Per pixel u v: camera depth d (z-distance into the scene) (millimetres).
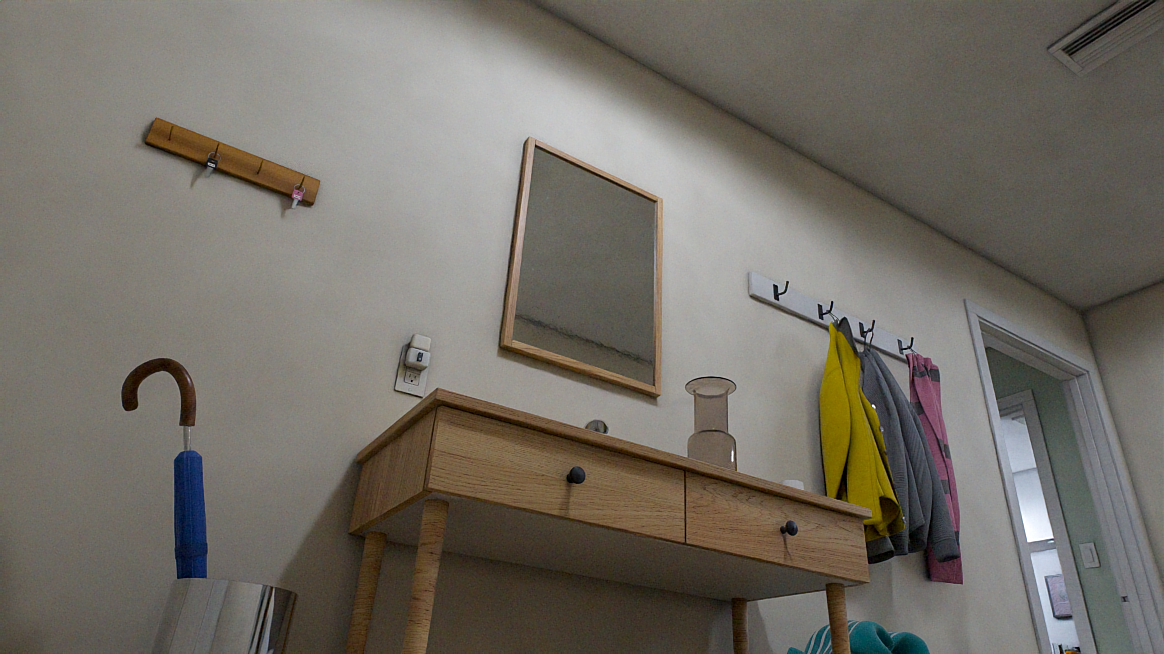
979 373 3173
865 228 3119
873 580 2327
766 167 2890
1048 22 2458
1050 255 3583
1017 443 5718
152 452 1395
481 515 1332
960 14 2451
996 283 3589
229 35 1825
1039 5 2405
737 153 2819
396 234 1866
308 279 1694
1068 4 2396
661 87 2716
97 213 1503
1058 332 3758
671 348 2235
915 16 2467
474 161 2096
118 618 1273
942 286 3288
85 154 1534
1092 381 3726
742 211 2695
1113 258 3576
